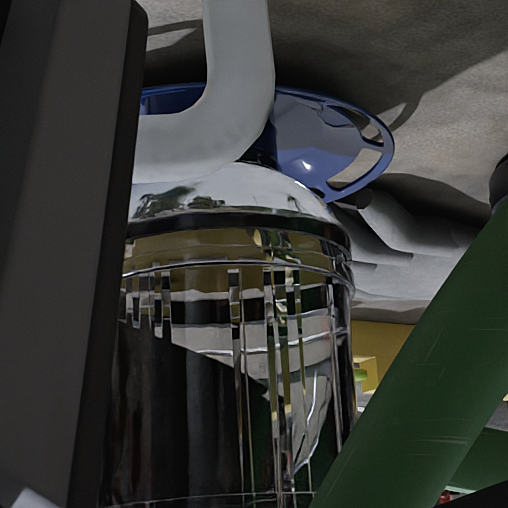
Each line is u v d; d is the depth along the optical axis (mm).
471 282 288
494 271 290
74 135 55
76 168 53
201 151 187
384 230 592
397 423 262
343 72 465
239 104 190
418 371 271
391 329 886
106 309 51
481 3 418
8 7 62
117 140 58
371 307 839
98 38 61
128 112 60
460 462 269
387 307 842
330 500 252
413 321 890
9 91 56
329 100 441
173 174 187
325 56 450
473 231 642
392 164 566
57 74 56
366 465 255
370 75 469
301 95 449
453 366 272
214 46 196
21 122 53
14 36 60
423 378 269
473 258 296
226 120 188
